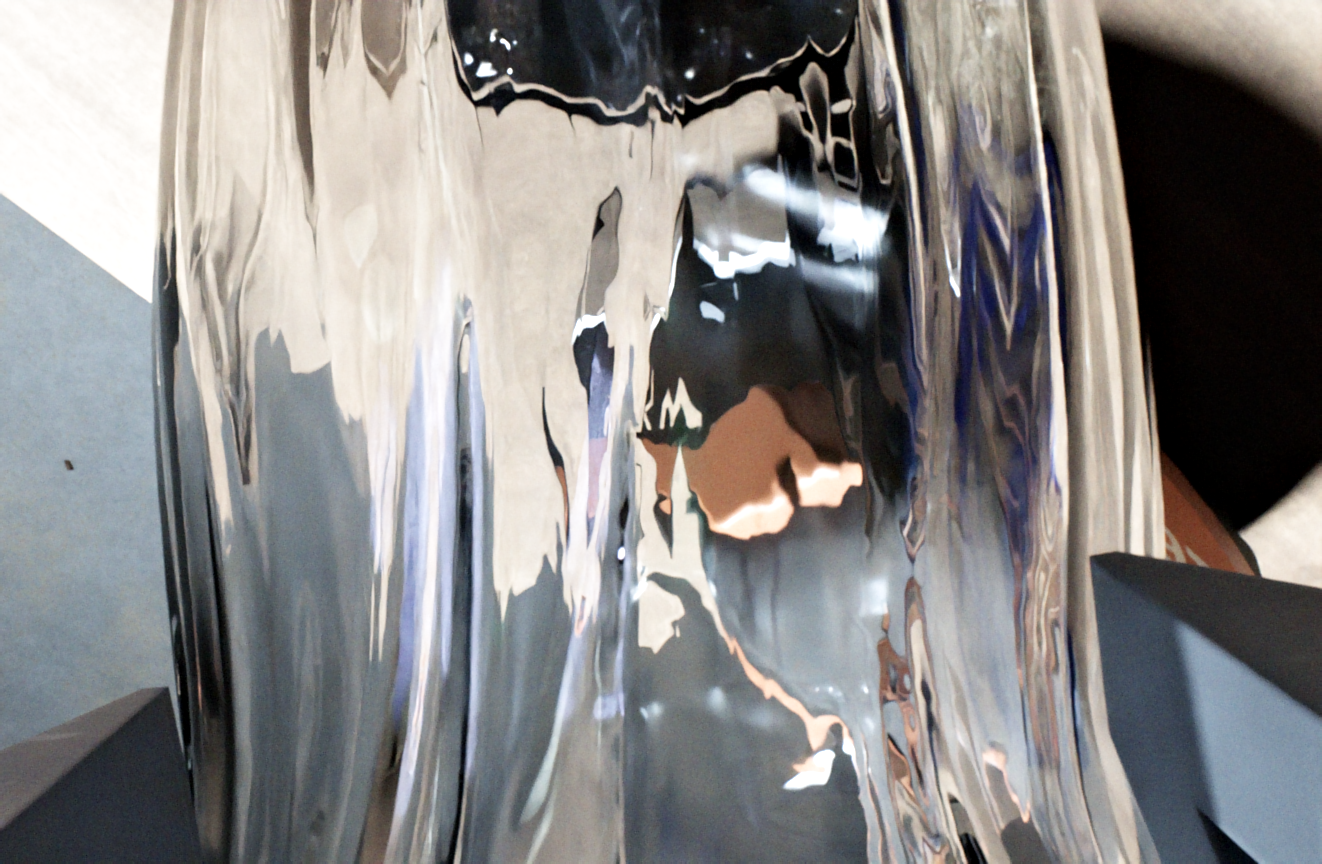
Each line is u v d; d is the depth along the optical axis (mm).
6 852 147
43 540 1341
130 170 361
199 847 177
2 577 1353
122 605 1359
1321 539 382
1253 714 139
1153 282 363
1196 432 374
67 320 1278
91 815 160
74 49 353
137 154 360
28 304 1275
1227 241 360
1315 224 358
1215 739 147
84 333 1281
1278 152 353
